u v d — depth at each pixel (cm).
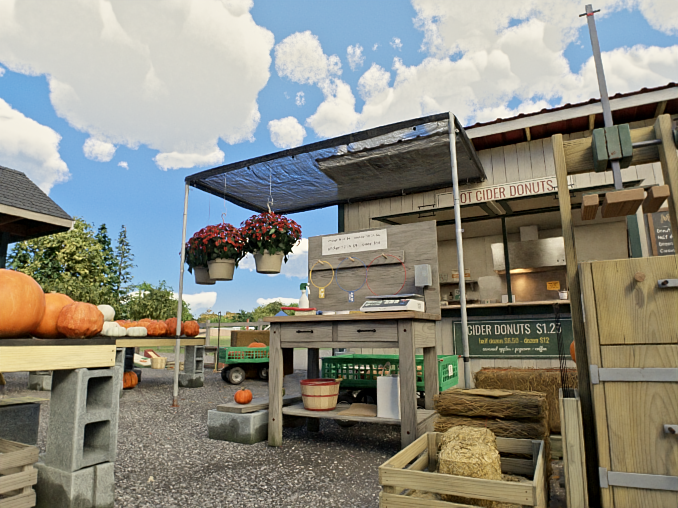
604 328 136.1
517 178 478.7
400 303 257.6
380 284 319.6
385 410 259.1
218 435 293.7
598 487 142.7
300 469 229.5
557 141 167.9
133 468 227.3
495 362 458.0
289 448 273.3
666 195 136.7
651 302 131.2
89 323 174.0
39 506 164.3
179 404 450.4
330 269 341.6
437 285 299.4
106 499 169.1
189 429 327.1
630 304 133.8
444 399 191.1
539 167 469.5
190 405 444.4
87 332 174.4
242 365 703.2
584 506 130.5
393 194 539.1
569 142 173.9
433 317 278.6
